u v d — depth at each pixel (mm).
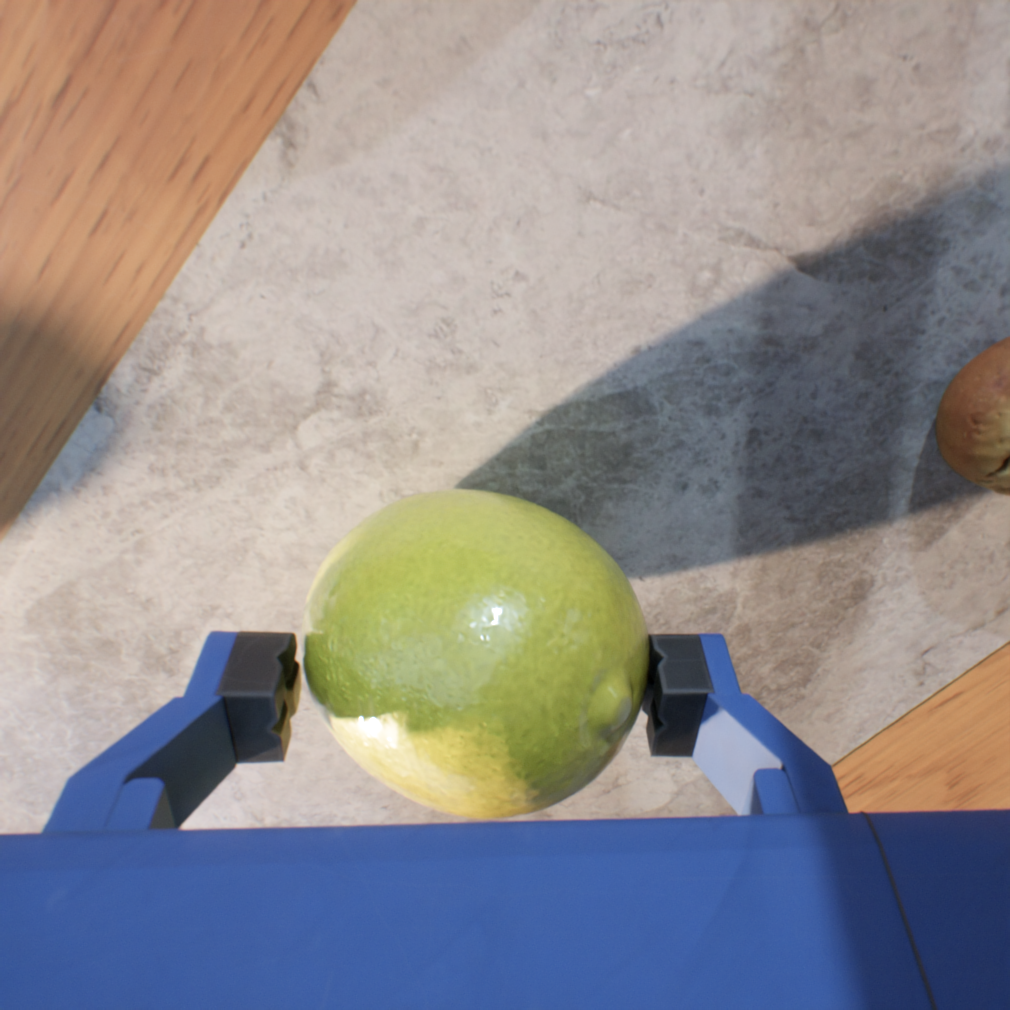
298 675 163
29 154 158
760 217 162
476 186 160
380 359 176
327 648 149
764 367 176
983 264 166
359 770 233
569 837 118
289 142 156
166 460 187
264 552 199
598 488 190
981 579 201
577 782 150
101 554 199
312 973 100
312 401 181
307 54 150
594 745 147
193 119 155
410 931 105
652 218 162
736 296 169
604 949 106
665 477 189
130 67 151
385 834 116
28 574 202
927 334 173
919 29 147
